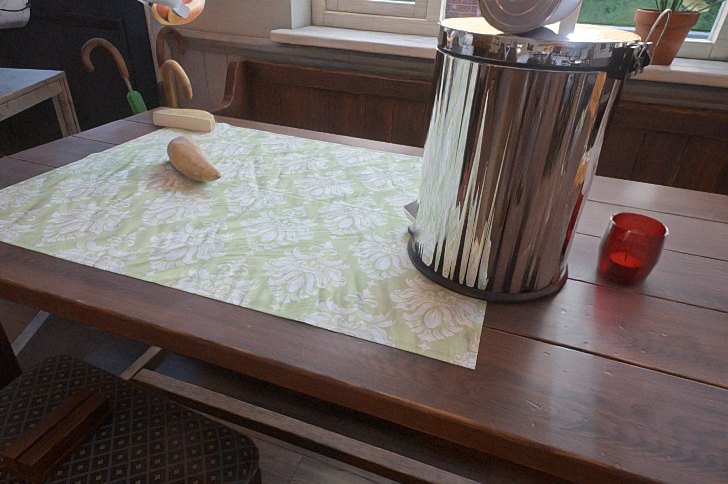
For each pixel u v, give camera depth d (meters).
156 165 0.877
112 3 1.707
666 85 1.244
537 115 0.456
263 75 1.566
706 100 1.234
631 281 0.620
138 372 1.214
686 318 0.558
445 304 0.557
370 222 0.724
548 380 0.462
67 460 0.642
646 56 0.466
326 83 1.505
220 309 0.531
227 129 1.082
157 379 1.193
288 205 0.762
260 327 0.508
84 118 2.005
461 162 0.510
